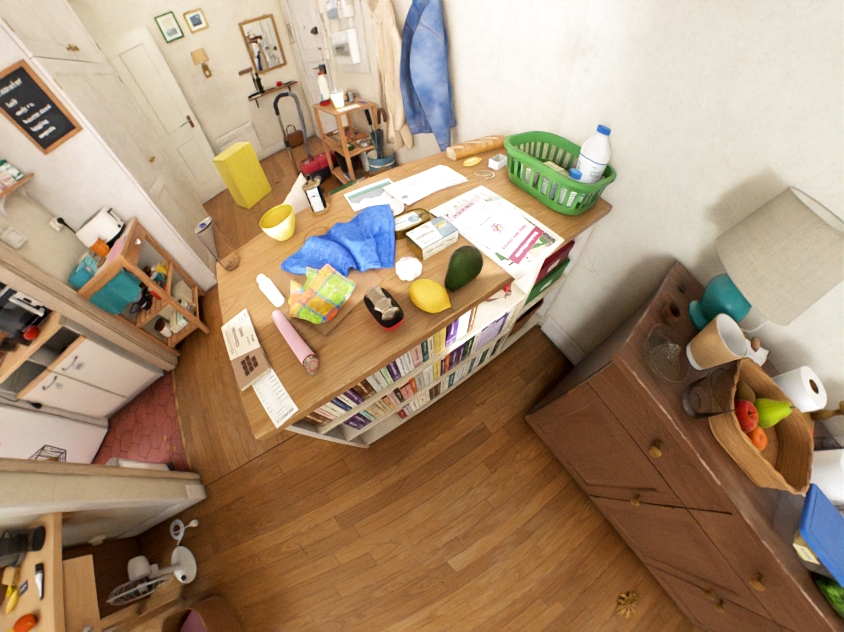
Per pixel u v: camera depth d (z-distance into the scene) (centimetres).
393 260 57.7
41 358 62.2
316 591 75.3
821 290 16.4
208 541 82.3
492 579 78.0
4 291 42.6
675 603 53.9
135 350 106.4
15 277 40.4
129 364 105.8
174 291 137.5
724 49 20.0
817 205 17.4
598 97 49.8
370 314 51.5
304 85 237.5
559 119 65.4
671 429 35.3
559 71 53.2
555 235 60.0
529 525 90.3
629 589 63.7
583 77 49.0
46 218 56.4
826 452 18.1
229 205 234.0
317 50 158.7
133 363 107.8
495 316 78.4
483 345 99.4
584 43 41.4
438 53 72.2
